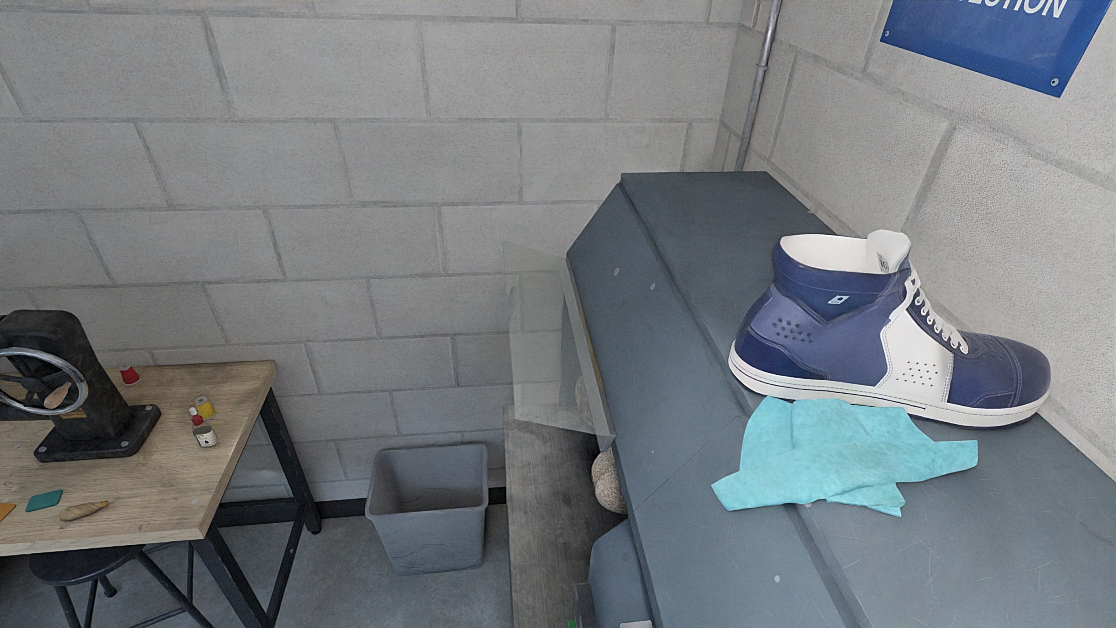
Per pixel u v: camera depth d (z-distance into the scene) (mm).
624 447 692
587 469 1217
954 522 447
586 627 800
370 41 1134
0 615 1701
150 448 1293
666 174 1043
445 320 1567
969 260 647
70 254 1318
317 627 1707
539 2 1131
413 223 1381
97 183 1231
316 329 1530
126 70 1110
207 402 1359
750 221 890
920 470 473
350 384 1661
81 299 1390
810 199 963
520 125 1272
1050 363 557
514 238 1441
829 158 904
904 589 399
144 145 1197
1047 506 463
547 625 945
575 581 1010
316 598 1779
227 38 1100
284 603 1762
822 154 922
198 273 1388
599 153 1335
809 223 892
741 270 762
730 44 1225
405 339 1588
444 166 1306
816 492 451
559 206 1404
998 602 394
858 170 834
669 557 557
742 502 492
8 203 1232
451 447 1817
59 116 1144
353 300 1490
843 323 499
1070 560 423
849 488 453
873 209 805
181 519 1148
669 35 1199
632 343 772
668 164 1374
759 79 1093
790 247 521
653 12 1168
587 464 1228
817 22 920
